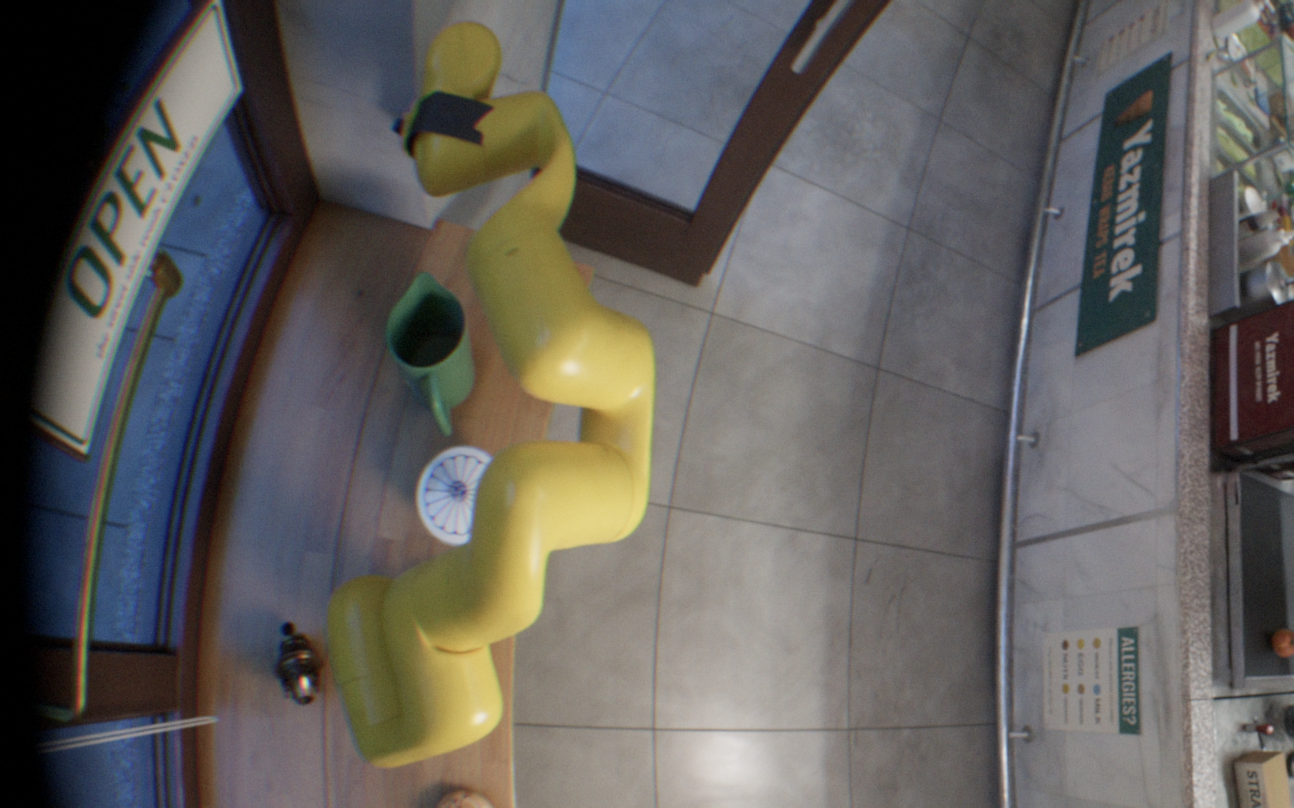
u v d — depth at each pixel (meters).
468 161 0.225
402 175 0.264
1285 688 1.953
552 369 0.280
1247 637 1.733
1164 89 2.041
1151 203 1.948
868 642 1.694
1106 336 1.952
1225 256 1.842
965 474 2.062
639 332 0.366
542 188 0.269
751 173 0.969
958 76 2.060
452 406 0.414
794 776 1.431
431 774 0.360
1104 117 2.219
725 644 1.326
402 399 0.354
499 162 0.254
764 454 1.466
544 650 0.919
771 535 1.471
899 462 1.847
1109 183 2.102
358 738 0.203
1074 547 1.911
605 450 0.359
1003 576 1.951
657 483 1.201
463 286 0.413
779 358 1.509
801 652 1.510
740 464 1.404
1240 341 1.800
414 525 0.375
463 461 0.405
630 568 1.128
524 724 0.852
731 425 1.383
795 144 1.506
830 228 1.639
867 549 1.727
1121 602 1.773
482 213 0.512
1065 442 2.007
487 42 0.194
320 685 0.244
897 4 1.777
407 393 0.360
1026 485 2.091
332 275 0.237
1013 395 2.061
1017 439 2.053
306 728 0.218
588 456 0.331
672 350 1.233
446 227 0.374
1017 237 2.327
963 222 2.099
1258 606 1.798
